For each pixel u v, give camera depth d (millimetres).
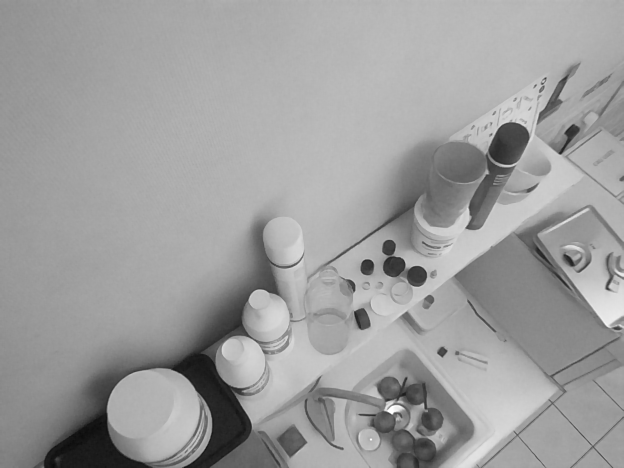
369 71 677
